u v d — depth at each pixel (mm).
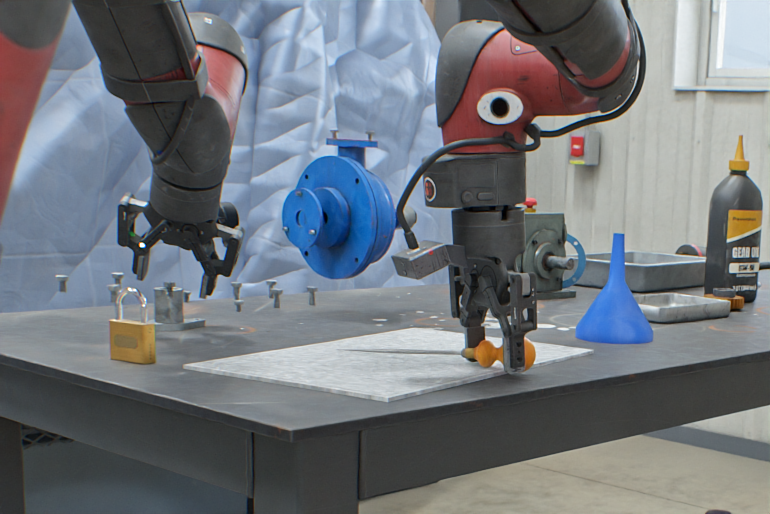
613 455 4795
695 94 4820
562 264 2041
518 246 1332
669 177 4950
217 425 1208
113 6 1116
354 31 3807
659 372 1470
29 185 2832
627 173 5048
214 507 3671
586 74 1167
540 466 4577
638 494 4269
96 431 1340
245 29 3220
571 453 4794
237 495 3726
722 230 2116
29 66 521
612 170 5110
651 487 4366
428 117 3937
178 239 1493
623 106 1281
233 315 1723
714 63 4916
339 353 1438
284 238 3258
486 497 4142
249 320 1684
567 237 2210
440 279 4060
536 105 1273
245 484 1193
